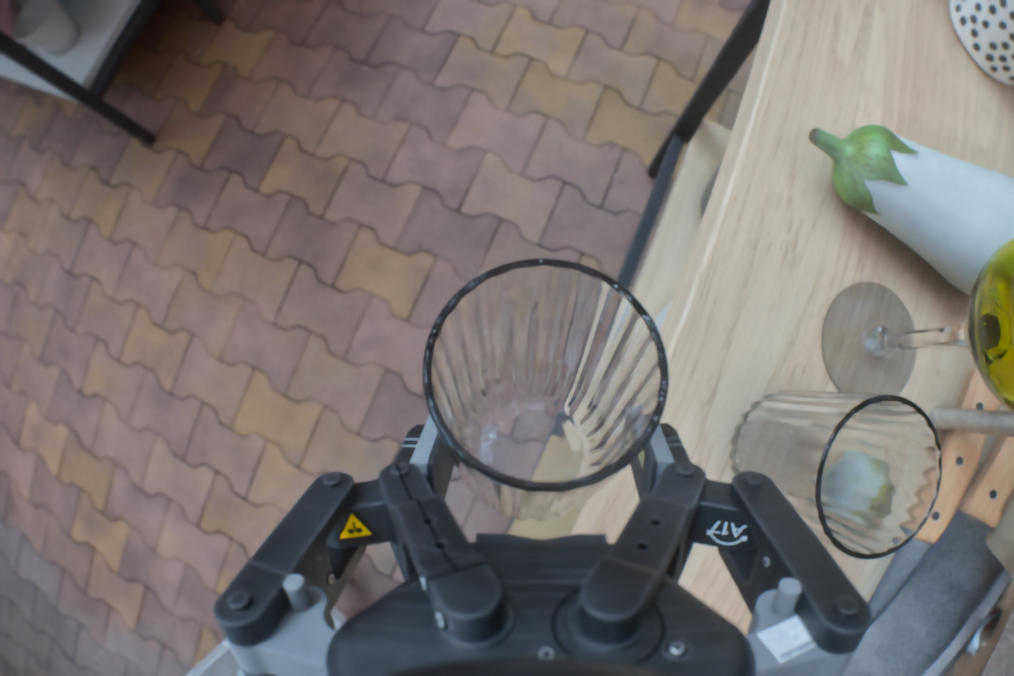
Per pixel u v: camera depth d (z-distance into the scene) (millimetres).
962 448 244
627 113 1202
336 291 1210
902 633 228
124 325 1237
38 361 1249
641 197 1187
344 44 1254
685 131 929
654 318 891
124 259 1250
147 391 1222
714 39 1204
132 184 1264
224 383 1211
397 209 1215
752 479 128
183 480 1201
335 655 88
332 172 1230
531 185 1202
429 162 1219
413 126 1227
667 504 117
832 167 264
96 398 1230
